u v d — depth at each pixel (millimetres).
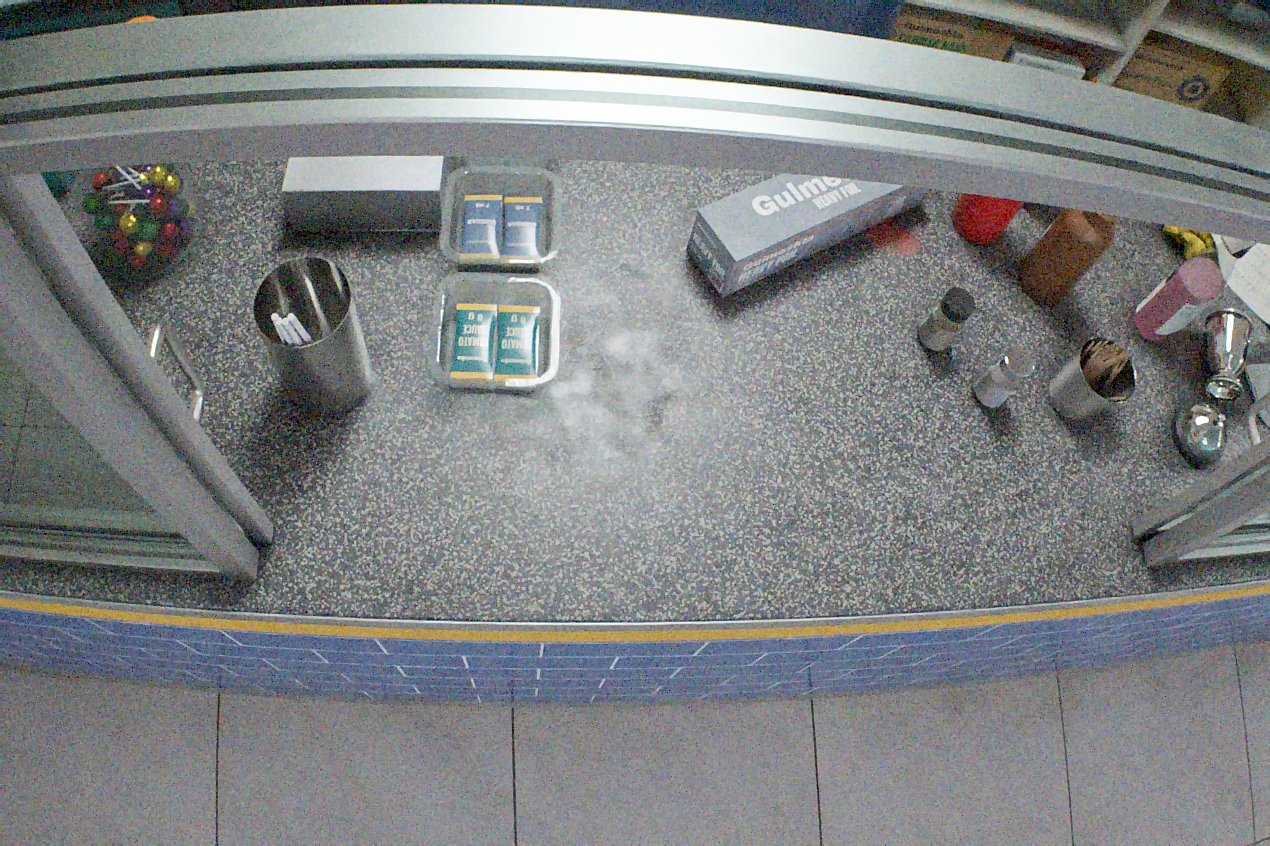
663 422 940
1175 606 1197
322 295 848
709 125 301
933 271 1076
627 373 957
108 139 270
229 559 741
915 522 938
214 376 885
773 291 1027
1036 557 942
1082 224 963
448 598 835
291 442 871
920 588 908
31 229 359
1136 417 1041
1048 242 1019
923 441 978
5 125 263
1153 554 945
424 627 845
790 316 1016
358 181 919
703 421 948
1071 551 952
